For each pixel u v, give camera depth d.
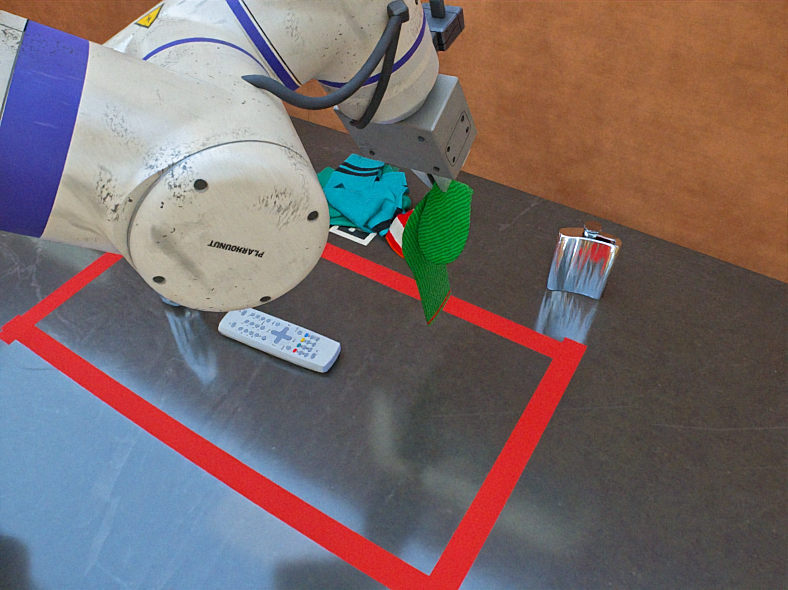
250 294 0.317
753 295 0.994
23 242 1.086
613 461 0.780
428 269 0.775
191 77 0.301
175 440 0.801
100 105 0.252
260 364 0.893
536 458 0.785
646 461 0.779
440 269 0.809
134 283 1.011
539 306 0.977
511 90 1.141
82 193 0.257
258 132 0.286
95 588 0.660
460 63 1.160
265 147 0.278
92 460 0.777
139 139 0.261
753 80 0.911
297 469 0.773
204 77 0.316
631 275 1.028
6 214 0.253
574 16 0.995
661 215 1.141
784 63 0.873
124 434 0.806
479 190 1.196
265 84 0.327
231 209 0.278
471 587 0.668
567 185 1.208
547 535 0.711
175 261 0.287
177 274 0.292
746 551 0.690
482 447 0.797
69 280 1.015
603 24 0.978
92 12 1.614
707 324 0.948
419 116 0.515
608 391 0.859
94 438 0.800
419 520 0.726
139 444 0.795
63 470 0.765
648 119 1.039
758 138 0.961
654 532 0.711
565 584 0.669
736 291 1.001
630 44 0.976
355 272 1.031
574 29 1.008
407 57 0.443
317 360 0.871
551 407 0.840
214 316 0.960
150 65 0.283
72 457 0.779
